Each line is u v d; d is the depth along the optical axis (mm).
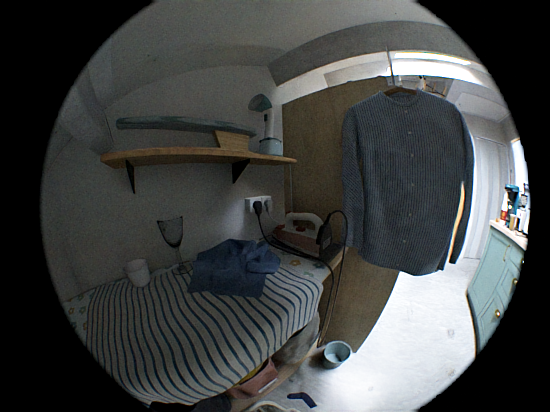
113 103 149
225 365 116
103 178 194
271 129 573
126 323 100
